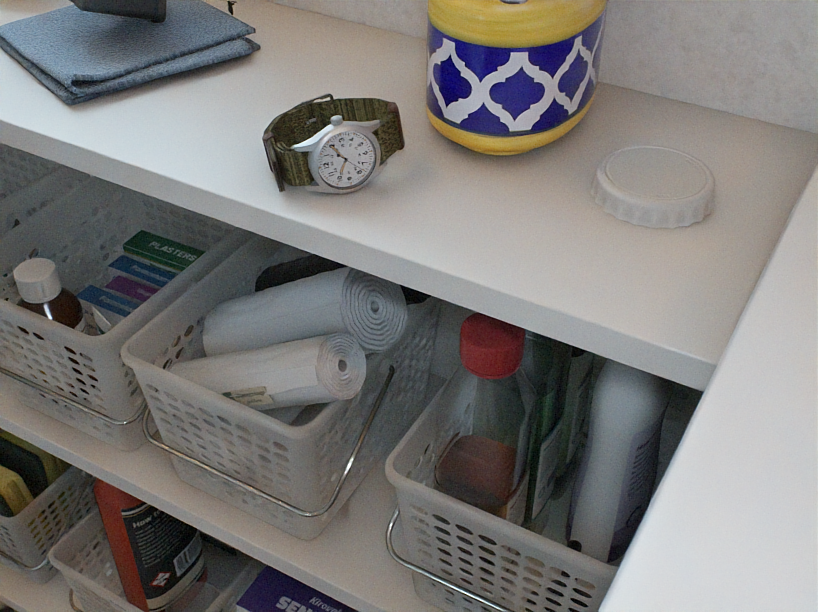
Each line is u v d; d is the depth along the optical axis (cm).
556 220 49.1
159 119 57.1
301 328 64.8
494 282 45.1
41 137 56.0
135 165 53.1
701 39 56.7
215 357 68.1
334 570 68.9
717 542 27.3
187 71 62.0
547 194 51.0
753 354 33.5
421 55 64.0
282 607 86.3
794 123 56.7
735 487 28.9
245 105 58.5
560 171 52.8
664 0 56.5
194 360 69.7
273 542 70.7
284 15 69.0
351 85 60.6
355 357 61.5
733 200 50.7
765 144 55.2
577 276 45.5
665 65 58.7
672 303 44.0
